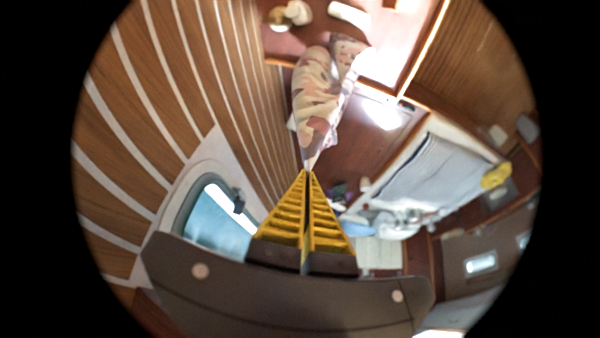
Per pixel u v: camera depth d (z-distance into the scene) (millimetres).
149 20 104
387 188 1153
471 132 727
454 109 882
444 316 997
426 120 673
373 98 697
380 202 1402
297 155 1092
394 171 1034
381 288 52
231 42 302
